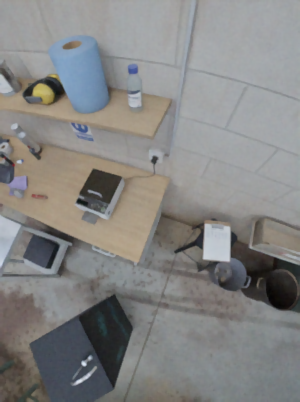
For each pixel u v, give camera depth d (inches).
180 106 24.19
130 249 38.14
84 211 41.47
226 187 39.55
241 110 21.00
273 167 27.80
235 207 46.54
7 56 23.76
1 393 51.53
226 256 46.42
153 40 16.77
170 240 74.13
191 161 35.81
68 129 39.43
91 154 47.78
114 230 39.71
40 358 28.63
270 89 17.08
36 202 42.57
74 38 16.68
